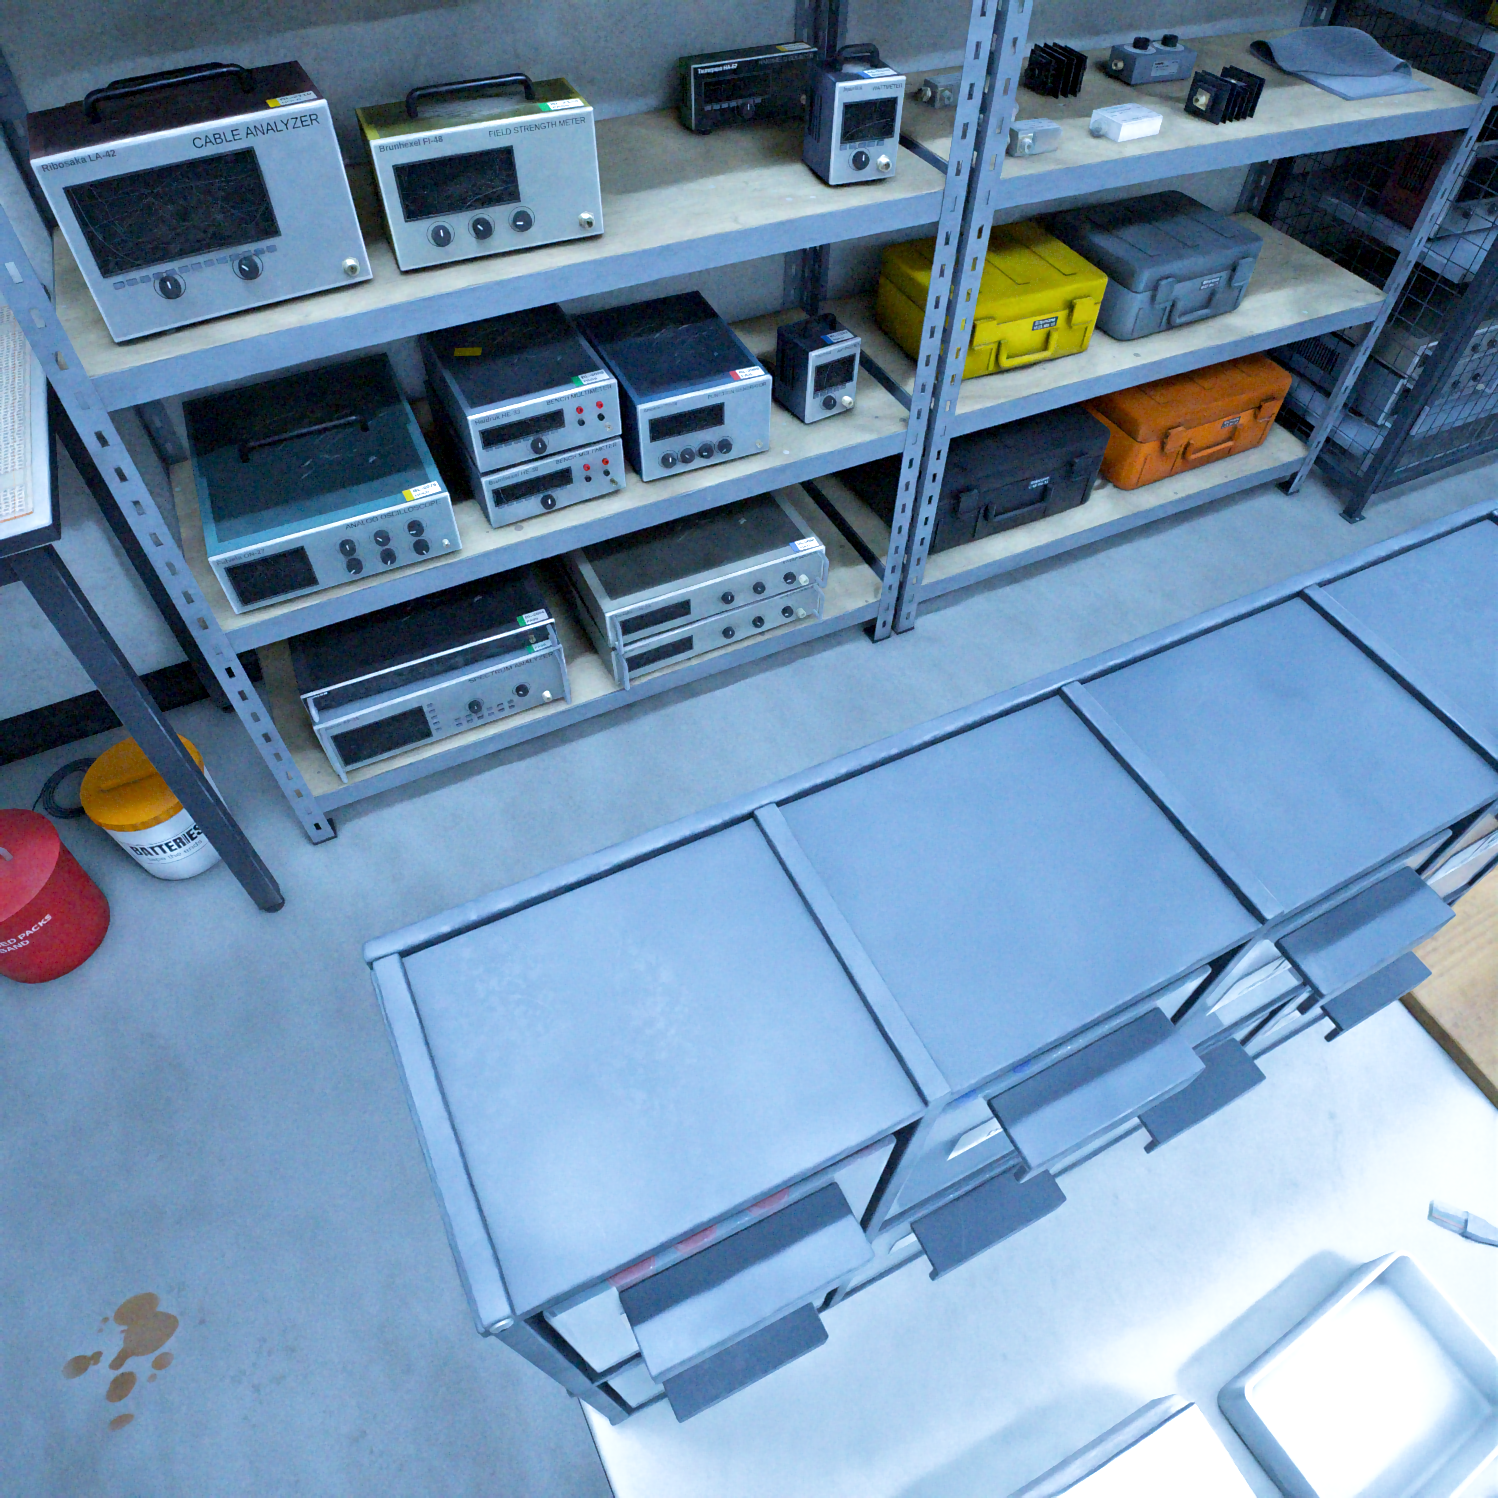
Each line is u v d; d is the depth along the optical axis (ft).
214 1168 4.643
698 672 6.272
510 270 3.967
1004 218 6.635
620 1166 0.840
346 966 5.319
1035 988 0.948
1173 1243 1.817
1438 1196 1.865
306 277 3.730
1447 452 8.503
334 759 5.347
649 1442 1.613
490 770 6.156
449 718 5.673
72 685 5.980
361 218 4.270
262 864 5.303
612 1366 1.203
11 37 3.729
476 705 5.641
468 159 3.684
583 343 4.849
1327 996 1.098
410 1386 4.106
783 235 4.342
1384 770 1.119
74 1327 4.188
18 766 6.111
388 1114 4.832
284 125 3.333
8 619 5.487
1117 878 1.026
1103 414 7.234
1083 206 6.855
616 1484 1.575
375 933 5.446
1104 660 1.201
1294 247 7.174
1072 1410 1.647
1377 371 7.648
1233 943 0.984
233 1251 4.416
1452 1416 1.622
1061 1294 1.762
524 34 4.594
